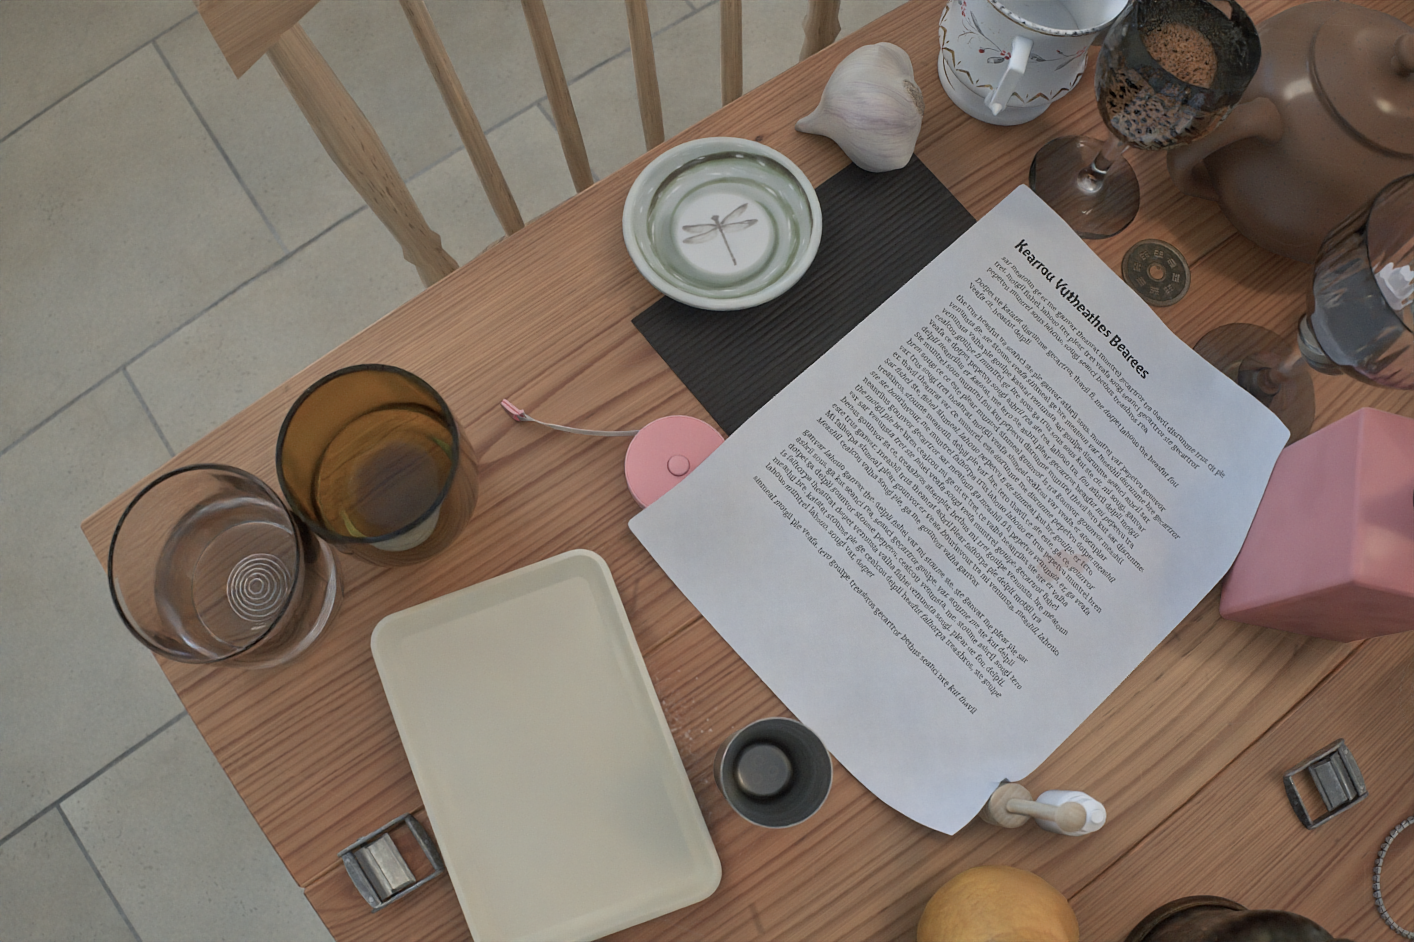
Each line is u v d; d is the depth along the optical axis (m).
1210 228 0.614
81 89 1.433
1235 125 0.517
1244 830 0.544
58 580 1.294
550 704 0.539
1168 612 0.565
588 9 1.482
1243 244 0.613
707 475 0.554
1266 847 0.543
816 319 0.589
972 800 0.525
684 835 0.529
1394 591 0.446
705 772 0.541
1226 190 0.567
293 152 1.422
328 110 0.609
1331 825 0.546
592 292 0.590
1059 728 0.551
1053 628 0.562
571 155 0.817
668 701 0.548
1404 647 0.567
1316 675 0.562
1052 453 0.580
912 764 0.544
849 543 0.564
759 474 0.566
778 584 0.560
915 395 0.582
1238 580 0.549
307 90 0.592
